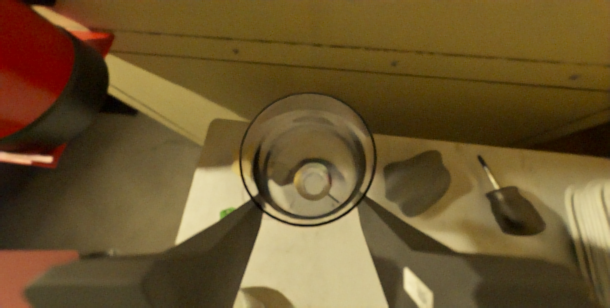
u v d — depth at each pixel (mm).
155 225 1132
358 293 217
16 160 198
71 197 1197
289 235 235
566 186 236
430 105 319
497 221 220
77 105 207
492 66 229
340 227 235
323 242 232
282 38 231
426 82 270
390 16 190
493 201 222
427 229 230
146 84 372
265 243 234
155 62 305
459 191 240
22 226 1164
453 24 190
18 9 171
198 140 687
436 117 351
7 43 159
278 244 233
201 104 422
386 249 87
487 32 193
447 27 193
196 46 260
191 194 253
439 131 399
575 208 218
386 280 88
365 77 276
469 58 223
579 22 174
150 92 400
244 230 95
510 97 277
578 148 381
